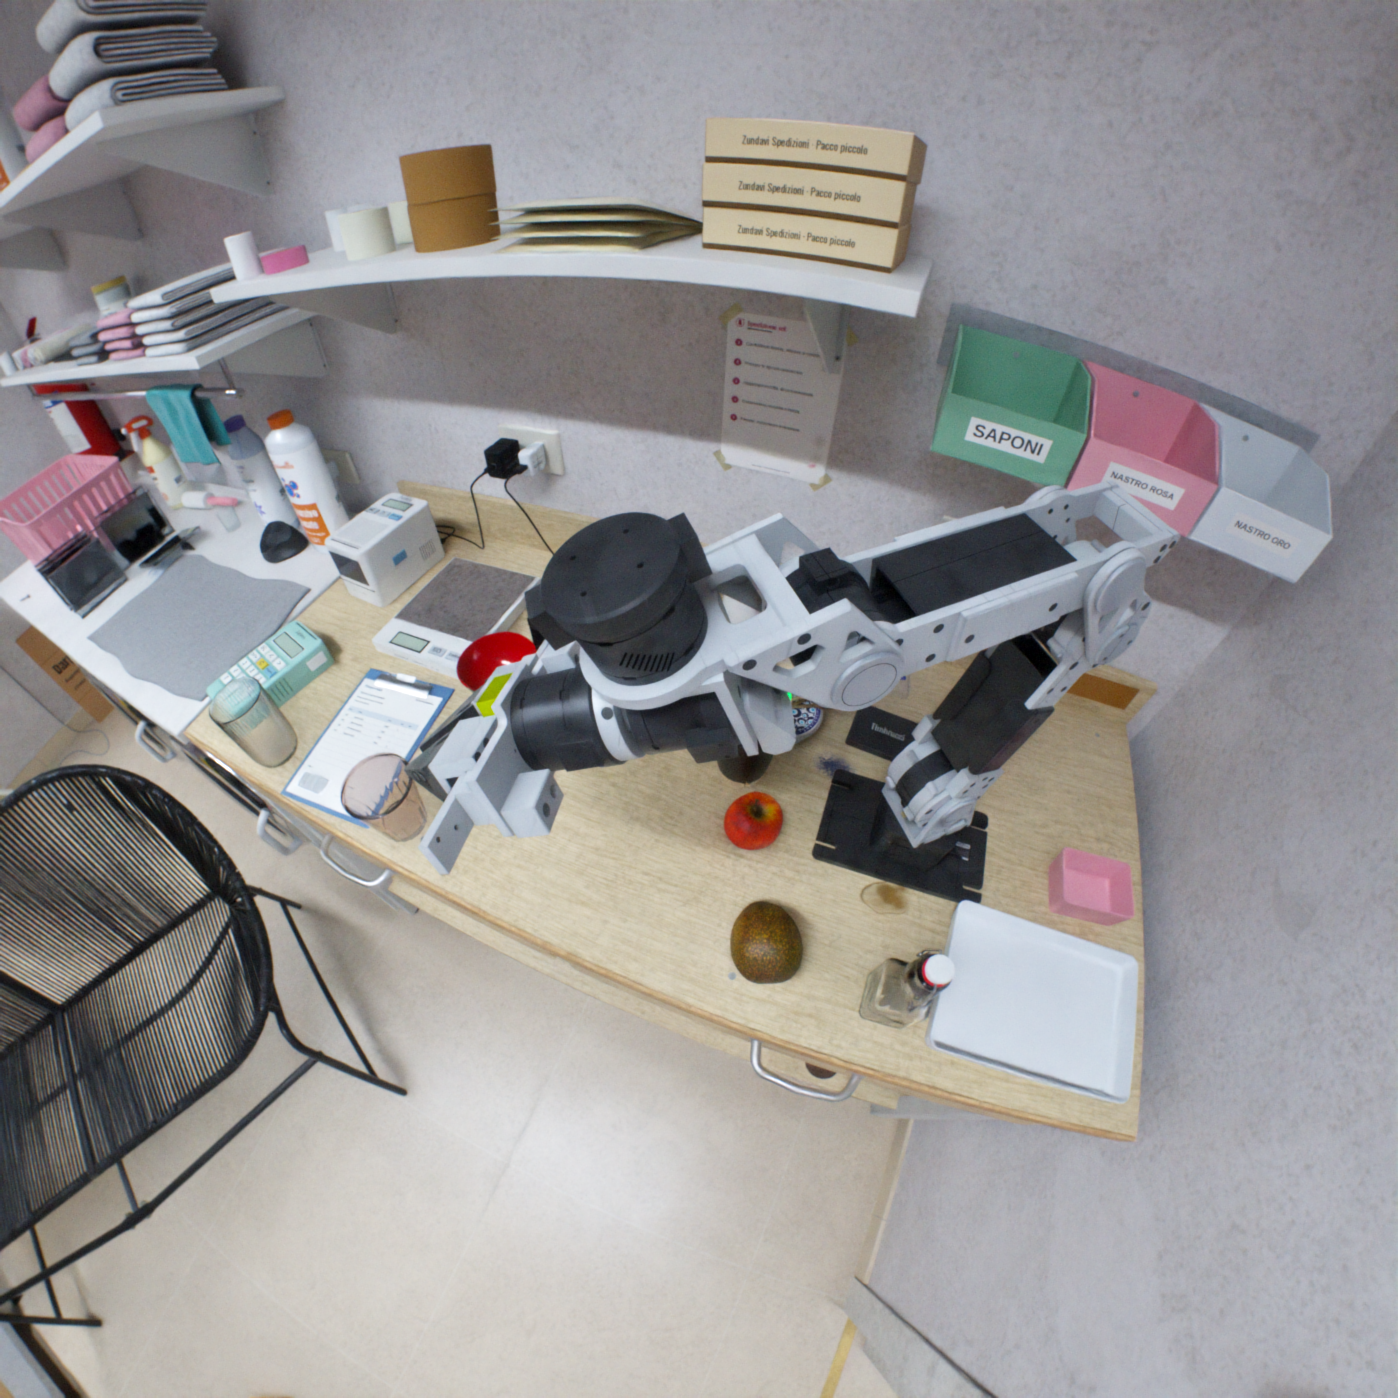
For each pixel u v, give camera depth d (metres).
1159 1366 0.267
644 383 0.707
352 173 0.566
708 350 0.642
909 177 0.322
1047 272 0.436
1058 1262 0.463
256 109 0.495
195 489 1.229
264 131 0.530
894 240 0.353
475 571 0.920
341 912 1.421
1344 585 0.410
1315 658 0.441
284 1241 0.877
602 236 0.409
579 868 0.628
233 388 0.664
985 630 0.285
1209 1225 0.315
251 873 1.466
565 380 0.742
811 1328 0.851
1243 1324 0.229
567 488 0.894
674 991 0.545
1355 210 0.256
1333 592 0.426
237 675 0.734
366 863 1.186
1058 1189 0.539
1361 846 0.331
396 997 1.290
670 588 0.211
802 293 0.364
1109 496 0.318
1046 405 0.527
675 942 0.578
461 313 0.704
